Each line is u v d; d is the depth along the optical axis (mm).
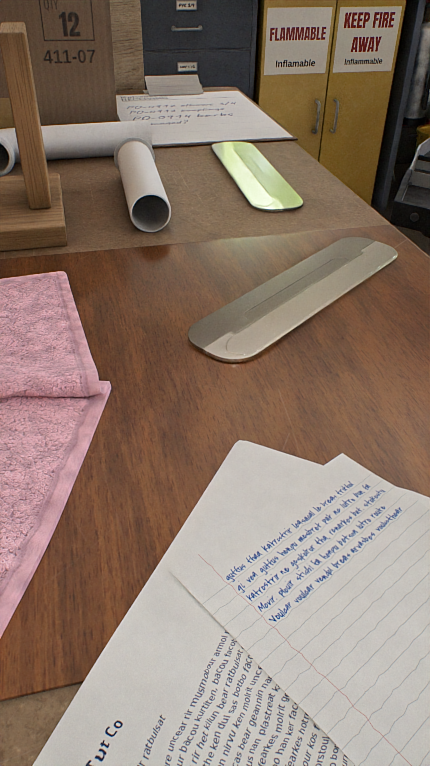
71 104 746
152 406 358
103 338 415
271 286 470
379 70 2474
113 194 638
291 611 251
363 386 376
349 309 451
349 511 294
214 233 562
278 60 2359
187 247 532
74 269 496
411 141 3359
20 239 521
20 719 219
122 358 396
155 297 461
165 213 569
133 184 565
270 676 230
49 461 315
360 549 275
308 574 266
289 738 214
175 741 213
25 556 268
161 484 308
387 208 2885
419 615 250
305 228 574
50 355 390
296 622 247
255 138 797
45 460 315
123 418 349
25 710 221
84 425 337
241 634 243
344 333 425
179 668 232
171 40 2238
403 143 3354
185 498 301
